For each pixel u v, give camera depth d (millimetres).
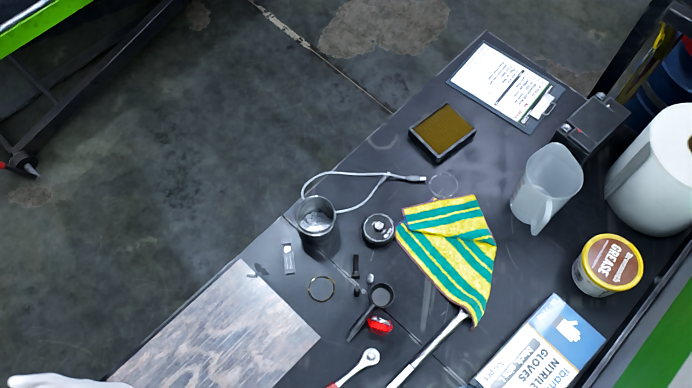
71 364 1942
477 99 1372
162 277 2077
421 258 1197
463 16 2638
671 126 1098
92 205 2196
